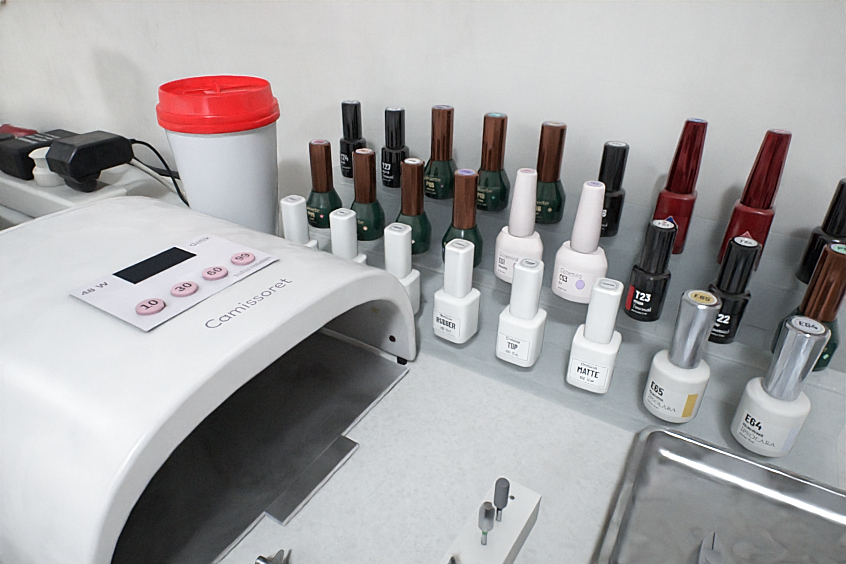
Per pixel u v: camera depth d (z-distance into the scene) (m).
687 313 0.287
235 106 0.396
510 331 0.346
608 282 0.315
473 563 0.232
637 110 0.391
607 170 0.362
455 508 0.277
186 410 0.208
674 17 0.356
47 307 0.253
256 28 0.538
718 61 0.354
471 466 0.300
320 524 0.268
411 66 0.468
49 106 0.794
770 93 0.347
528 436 0.319
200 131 0.393
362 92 0.505
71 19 0.683
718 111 0.366
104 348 0.228
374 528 0.266
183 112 0.392
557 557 0.255
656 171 0.402
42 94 0.790
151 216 0.339
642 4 0.363
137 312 0.243
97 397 0.211
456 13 0.429
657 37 0.366
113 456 0.195
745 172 0.372
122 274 0.273
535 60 0.413
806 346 0.263
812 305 0.295
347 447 0.305
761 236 0.329
